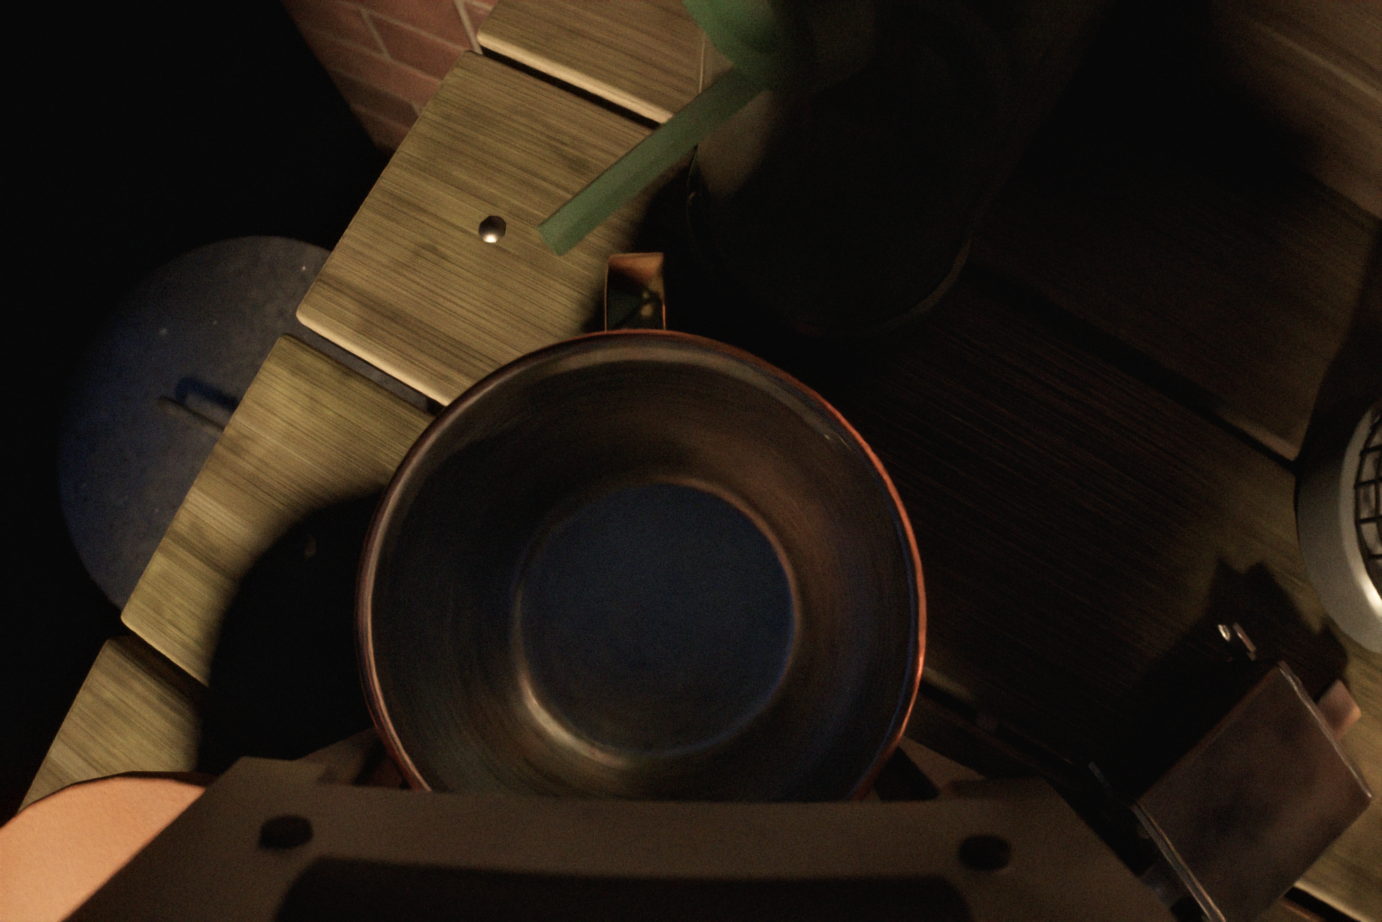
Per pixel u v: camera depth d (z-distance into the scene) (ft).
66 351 3.980
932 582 0.753
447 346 0.850
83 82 4.254
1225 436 0.735
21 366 4.005
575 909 0.237
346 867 0.257
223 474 0.859
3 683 3.744
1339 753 0.591
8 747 3.689
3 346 4.041
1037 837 0.334
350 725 0.800
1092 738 0.709
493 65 0.897
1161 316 0.762
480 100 0.892
